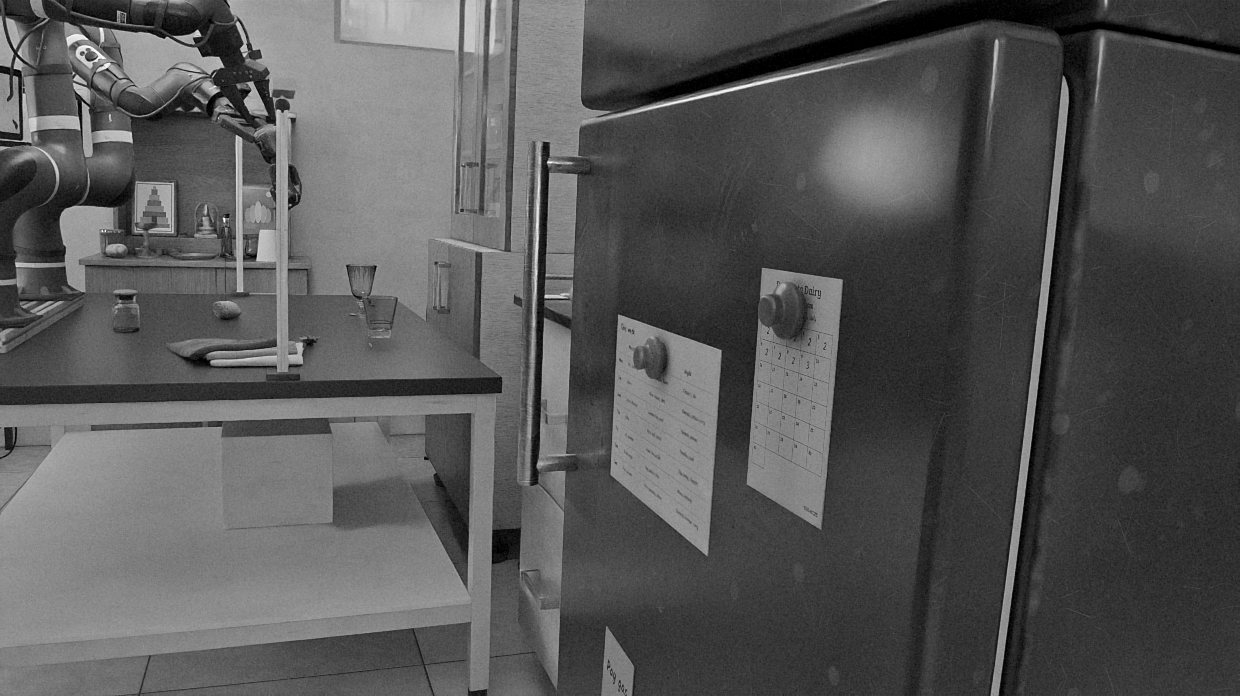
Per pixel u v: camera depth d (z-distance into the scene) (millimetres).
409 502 2538
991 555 440
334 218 3981
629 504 809
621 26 820
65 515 2282
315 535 2249
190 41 3681
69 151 2095
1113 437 455
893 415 457
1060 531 453
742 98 605
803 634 538
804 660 537
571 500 973
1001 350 422
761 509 585
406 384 1804
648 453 764
